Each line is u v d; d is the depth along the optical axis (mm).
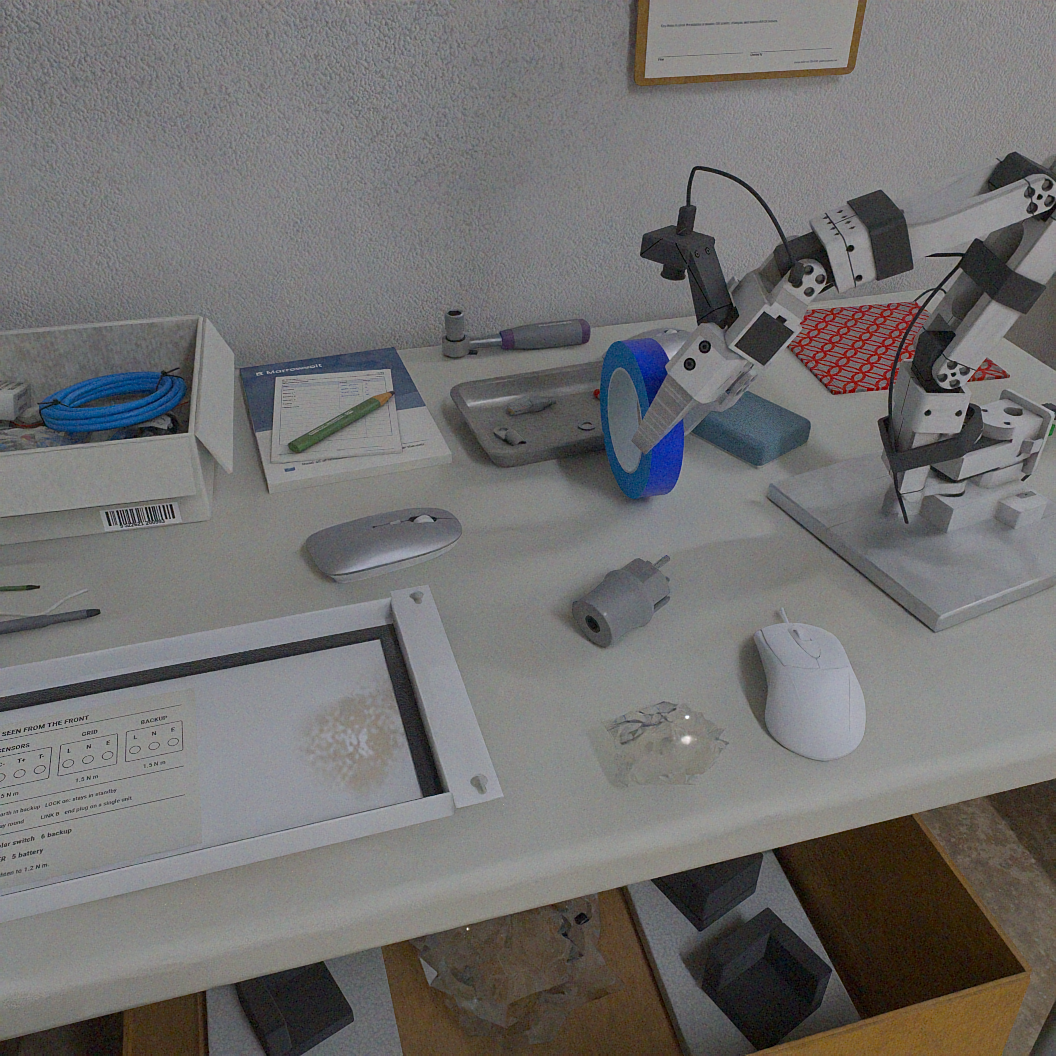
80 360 871
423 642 619
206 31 835
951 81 1045
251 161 902
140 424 803
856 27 964
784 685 576
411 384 915
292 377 919
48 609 666
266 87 871
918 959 1074
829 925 1263
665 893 1294
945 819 1442
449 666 602
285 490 786
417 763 559
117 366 881
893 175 1089
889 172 1086
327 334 1015
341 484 796
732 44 942
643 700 605
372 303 1010
